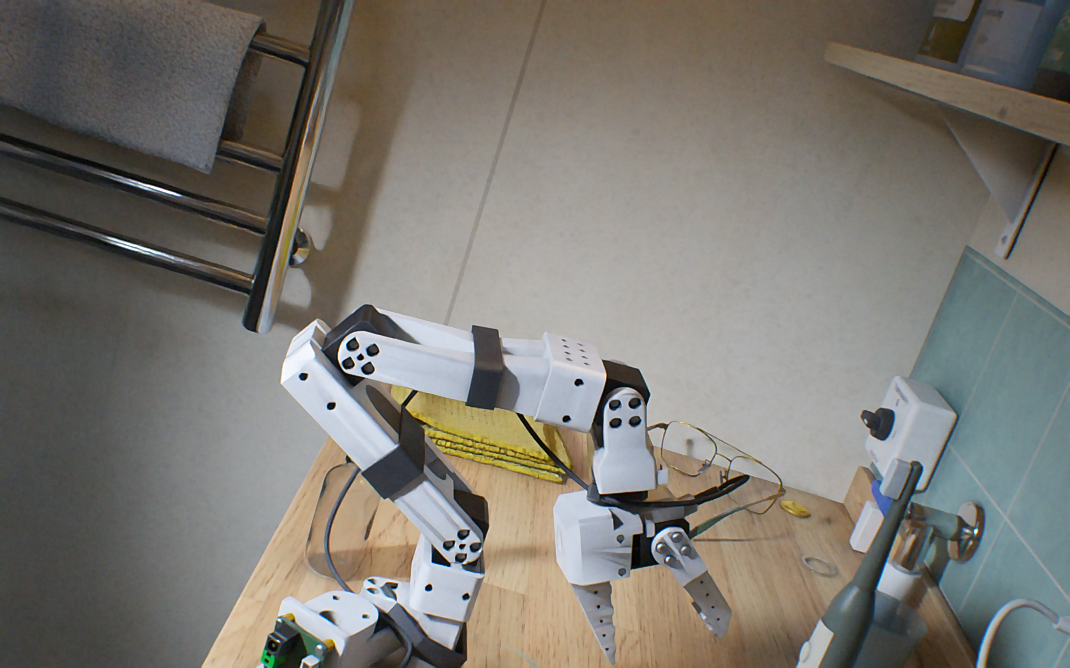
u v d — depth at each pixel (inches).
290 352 23.52
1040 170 39.99
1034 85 29.41
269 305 43.73
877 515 43.30
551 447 42.64
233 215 42.86
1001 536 35.30
